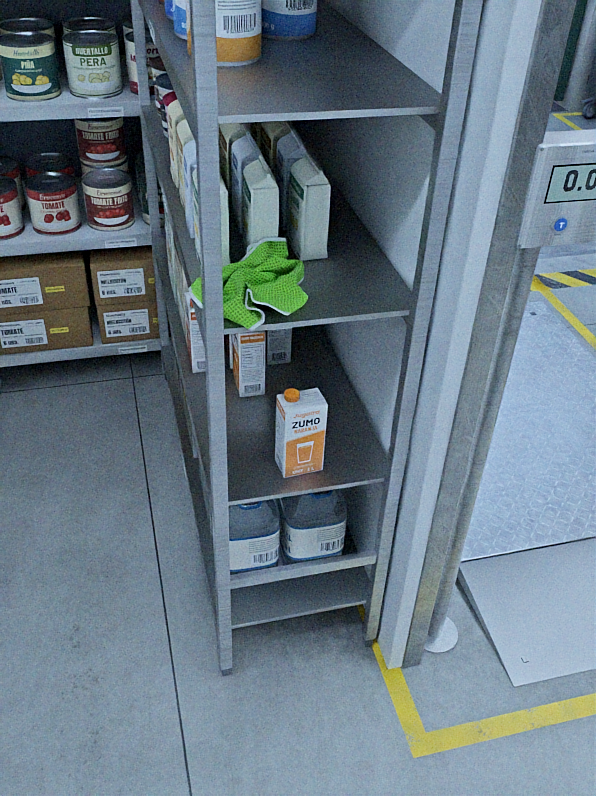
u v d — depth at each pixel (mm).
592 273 3613
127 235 2483
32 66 2139
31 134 2712
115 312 2653
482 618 2034
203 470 1655
